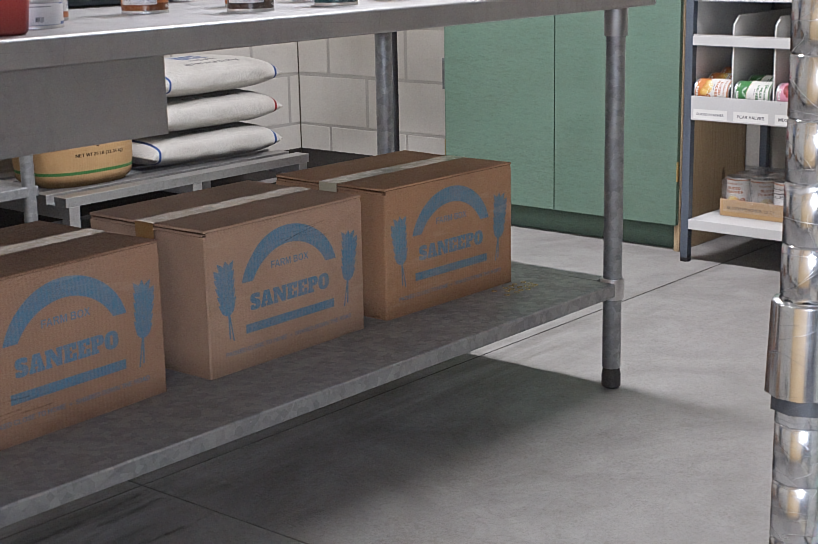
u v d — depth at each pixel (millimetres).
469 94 4815
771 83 4049
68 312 2224
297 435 2899
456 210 2935
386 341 2683
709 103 4154
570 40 4517
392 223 2792
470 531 2426
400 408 3049
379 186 2796
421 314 2864
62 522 2495
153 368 2385
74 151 4544
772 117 4036
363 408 3053
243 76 5051
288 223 2571
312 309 2647
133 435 2210
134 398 2360
